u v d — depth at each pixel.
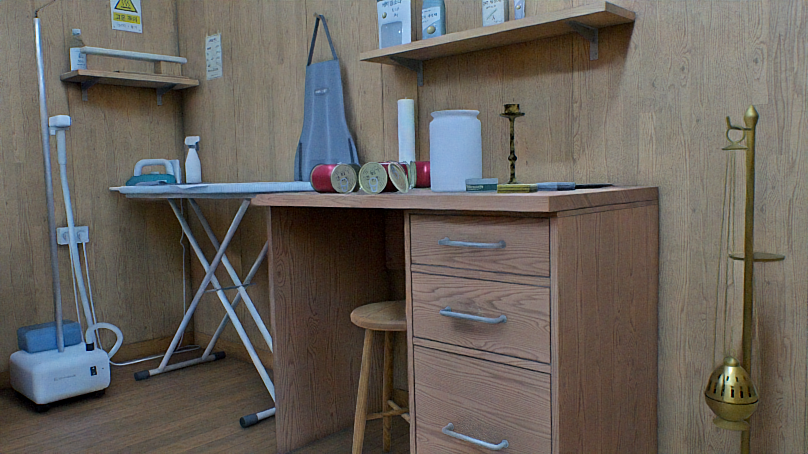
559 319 1.375
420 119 2.307
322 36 2.630
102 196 3.161
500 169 2.091
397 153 2.397
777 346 1.581
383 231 2.421
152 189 2.719
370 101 2.472
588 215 1.452
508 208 1.393
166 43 3.369
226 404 2.601
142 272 3.321
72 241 2.730
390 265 2.418
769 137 1.556
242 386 2.820
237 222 2.471
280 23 2.810
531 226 1.399
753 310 1.611
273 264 2.064
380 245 2.412
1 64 2.826
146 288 3.340
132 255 3.280
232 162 3.154
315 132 2.641
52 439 2.296
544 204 1.332
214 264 2.603
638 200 1.643
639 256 1.660
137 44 3.258
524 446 1.458
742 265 1.620
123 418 2.480
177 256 3.458
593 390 1.502
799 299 1.540
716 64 1.624
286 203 1.930
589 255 1.462
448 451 1.616
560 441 1.398
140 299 3.319
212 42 3.189
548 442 1.414
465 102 2.165
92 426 2.407
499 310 1.475
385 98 2.416
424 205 1.557
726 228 1.639
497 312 1.479
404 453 2.100
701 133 1.661
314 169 1.921
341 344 2.289
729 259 1.640
